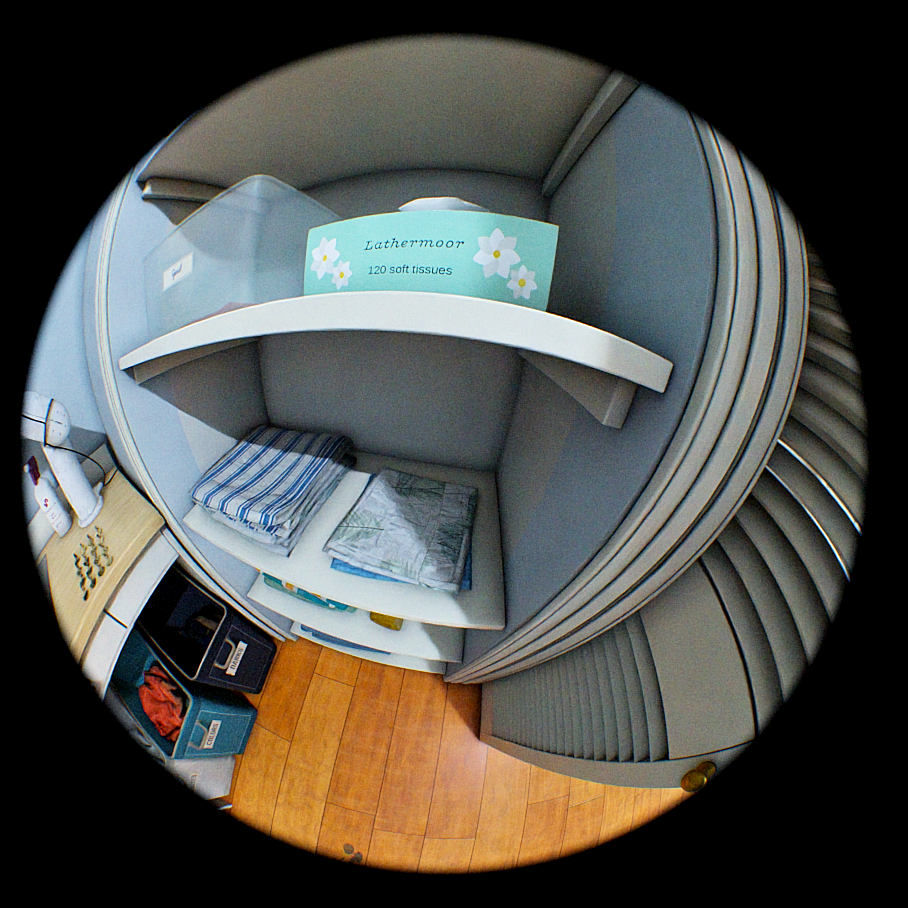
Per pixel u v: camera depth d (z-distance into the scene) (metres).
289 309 0.096
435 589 0.308
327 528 0.389
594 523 0.158
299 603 0.528
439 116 0.091
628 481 0.127
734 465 0.085
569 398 0.236
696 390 0.077
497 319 0.094
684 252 0.056
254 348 0.465
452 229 0.130
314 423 0.586
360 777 0.250
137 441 0.182
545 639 0.235
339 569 0.322
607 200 0.107
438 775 0.308
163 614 0.330
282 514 0.315
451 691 0.669
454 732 0.498
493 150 0.166
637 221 0.083
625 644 0.206
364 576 0.321
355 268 0.157
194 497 0.290
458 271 0.148
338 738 0.395
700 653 0.085
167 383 0.235
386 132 0.122
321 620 0.504
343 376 0.510
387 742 0.428
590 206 0.140
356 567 0.331
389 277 0.159
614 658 0.211
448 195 0.280
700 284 0.054
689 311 0.069
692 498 0.096
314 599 0.481
